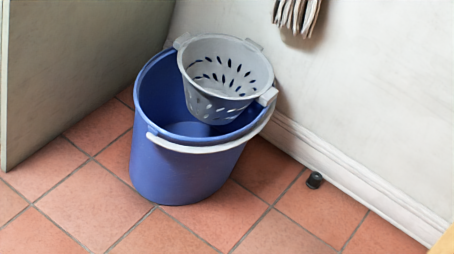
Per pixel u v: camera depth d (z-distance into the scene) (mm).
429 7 1306
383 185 1601
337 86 1543
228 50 1548
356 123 1566
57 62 1378
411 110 1458
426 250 1603
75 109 1573
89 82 1554
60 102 1490
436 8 1298
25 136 1442
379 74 1459
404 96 1450
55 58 1362
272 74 1478
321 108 1604
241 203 1569
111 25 1483
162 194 1475
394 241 1599
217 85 1590
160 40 1756
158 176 1428
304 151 1688
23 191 1439
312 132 1660
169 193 1470
